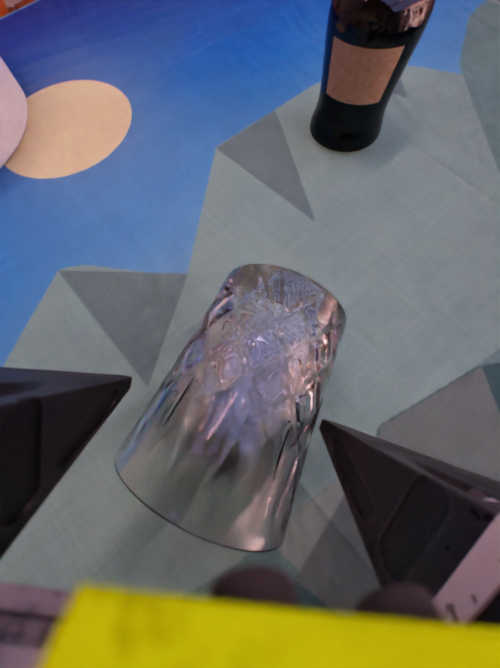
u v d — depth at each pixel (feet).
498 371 0.488
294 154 0.661
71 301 0.565
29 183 0.668
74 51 0.827
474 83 0.716
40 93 0.772
